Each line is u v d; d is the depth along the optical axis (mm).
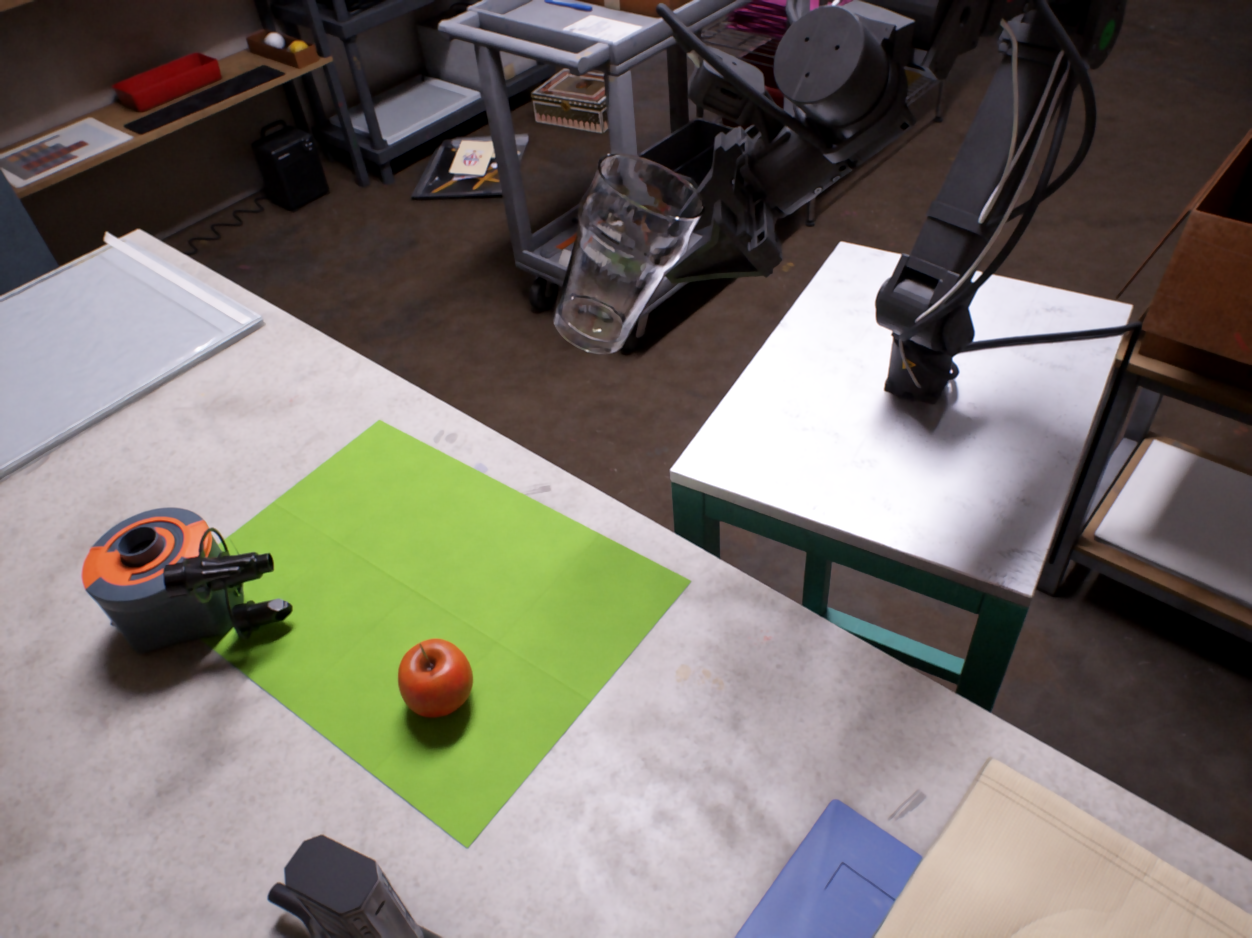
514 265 2921
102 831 724
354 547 913
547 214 3129
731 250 697
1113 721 1686
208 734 778
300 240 3136
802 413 947
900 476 874
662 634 813
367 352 2658
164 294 1244
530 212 3147
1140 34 3776
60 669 837
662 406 2393
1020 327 1017
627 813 701
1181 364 1443
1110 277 2632
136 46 2902
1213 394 1410
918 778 703
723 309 2669
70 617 879
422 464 989
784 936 622
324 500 962
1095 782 690
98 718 797
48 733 791
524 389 2485
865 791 699
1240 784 1587
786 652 790
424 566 888
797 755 723
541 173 3338
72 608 887
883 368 986
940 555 805
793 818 688
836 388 970
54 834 725
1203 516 1783
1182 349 1429
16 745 785
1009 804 678
